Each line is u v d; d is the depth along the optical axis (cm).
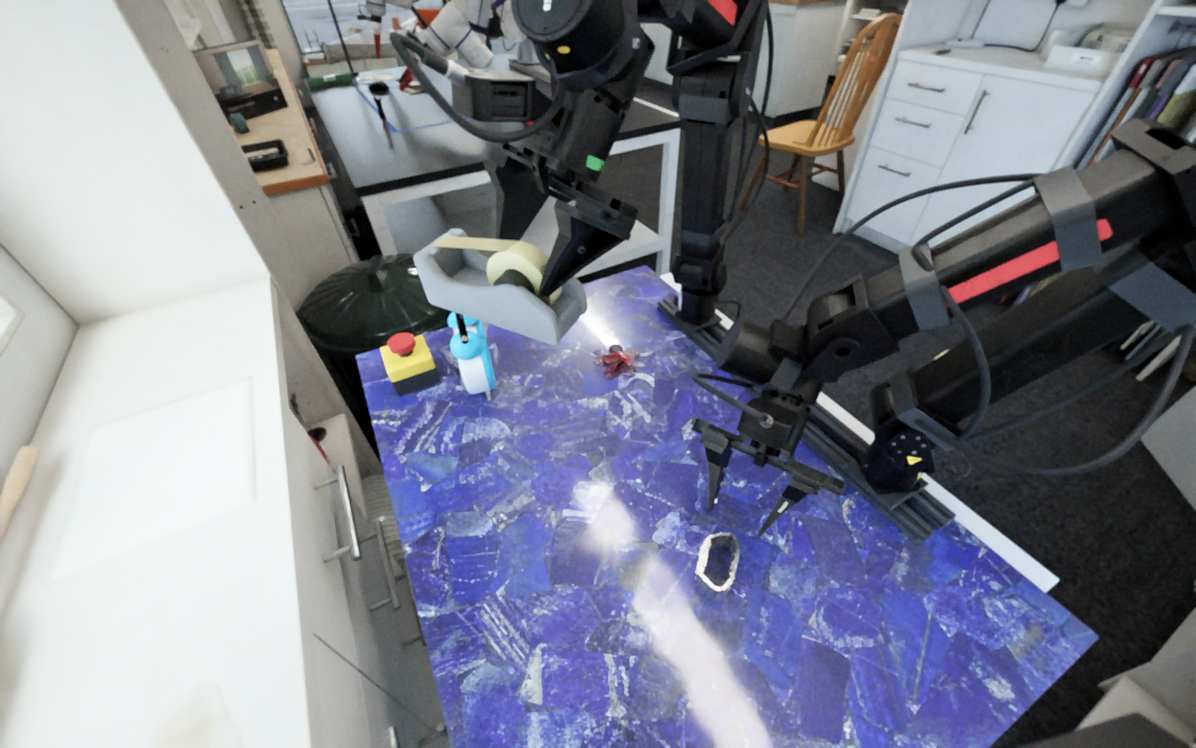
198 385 72.8
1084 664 115.0
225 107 189.3
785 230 283.1
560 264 38.4
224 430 65.9
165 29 103.1
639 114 202.8
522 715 44.2
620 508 59.7
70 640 46.3
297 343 106.9
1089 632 48.0
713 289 77.3
